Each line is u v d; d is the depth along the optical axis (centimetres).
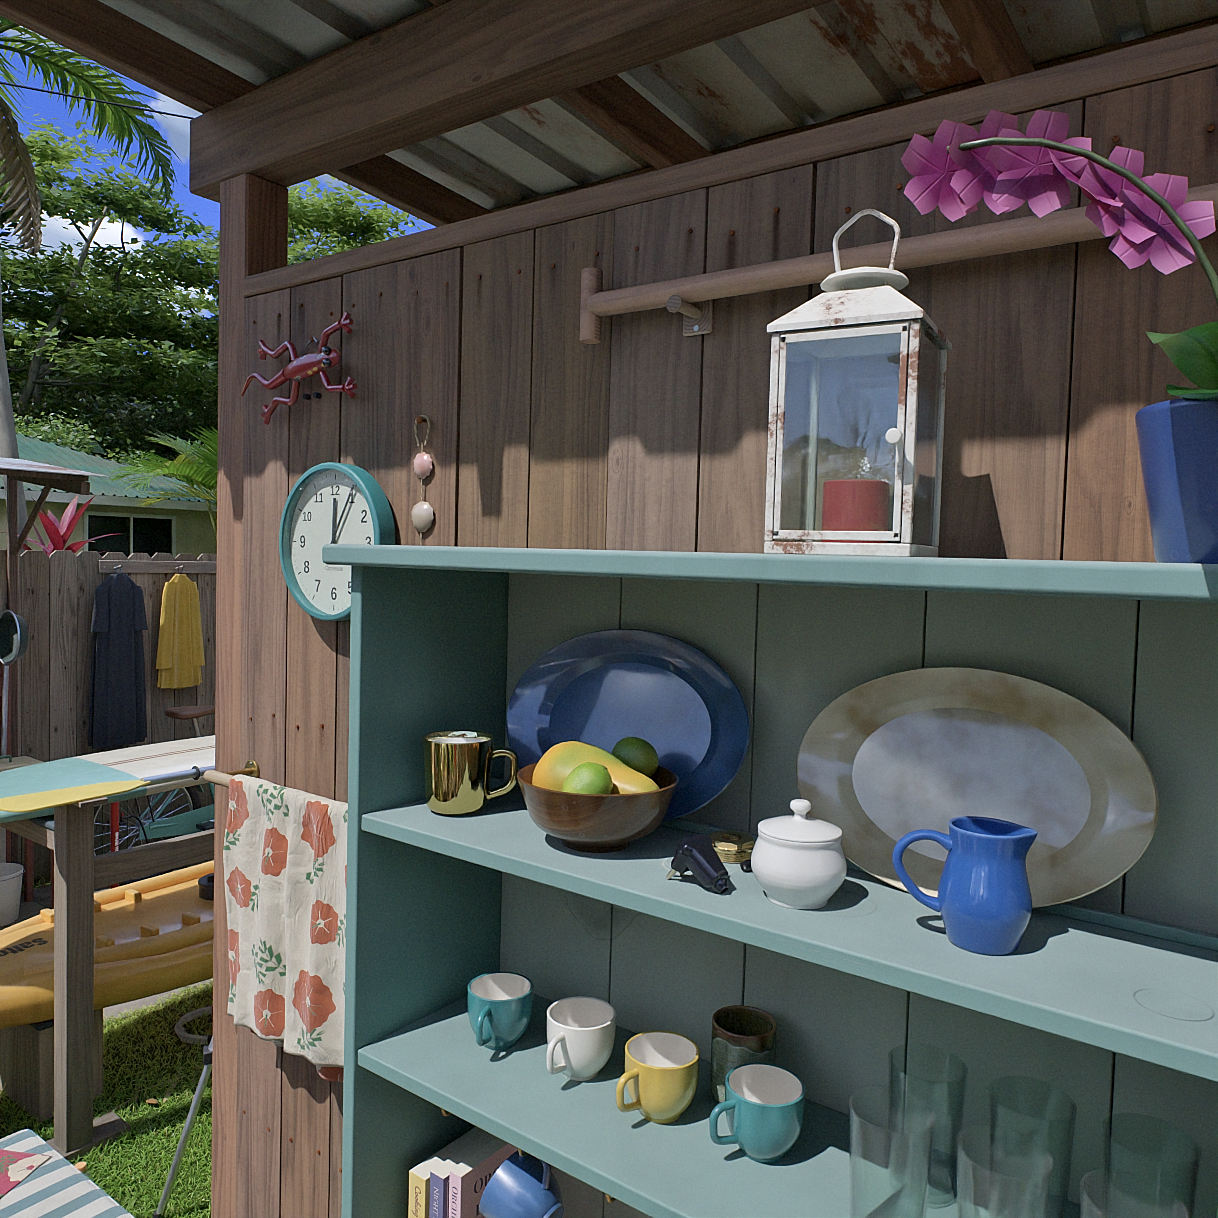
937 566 70.4
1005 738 93.4
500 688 133.8
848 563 74.5
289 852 151.7
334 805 147.2
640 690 118.8
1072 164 69.4
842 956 78.7
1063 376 92.5
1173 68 86.1
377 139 157.3
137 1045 348.7
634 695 119.1
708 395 116.1
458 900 129.1
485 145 213.0
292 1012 152.5
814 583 76.4
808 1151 98.5
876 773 99.5
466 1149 123.6
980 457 97.3
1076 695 90.9
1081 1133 91.4
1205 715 84.7
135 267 3436.6
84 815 282.6
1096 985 73.2
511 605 133.5
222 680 180.3
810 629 106.9
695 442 117.1
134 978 309.5
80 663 520.9
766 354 111.4
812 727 102.9
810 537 84.6
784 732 109.1
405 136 155.9
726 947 114.2
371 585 114.4
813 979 107.6
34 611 500.7
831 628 105.4
